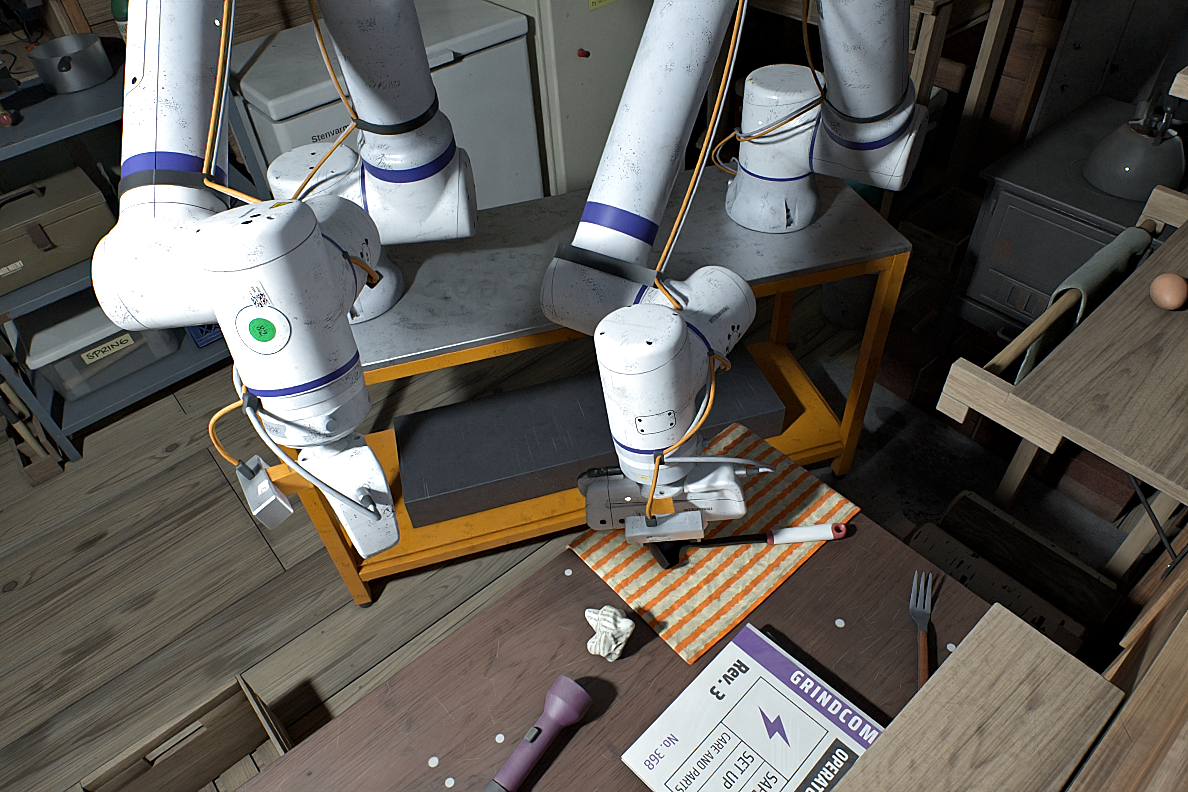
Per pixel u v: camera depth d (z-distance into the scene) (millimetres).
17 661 1759
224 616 1825
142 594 1880
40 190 2012
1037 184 1694
